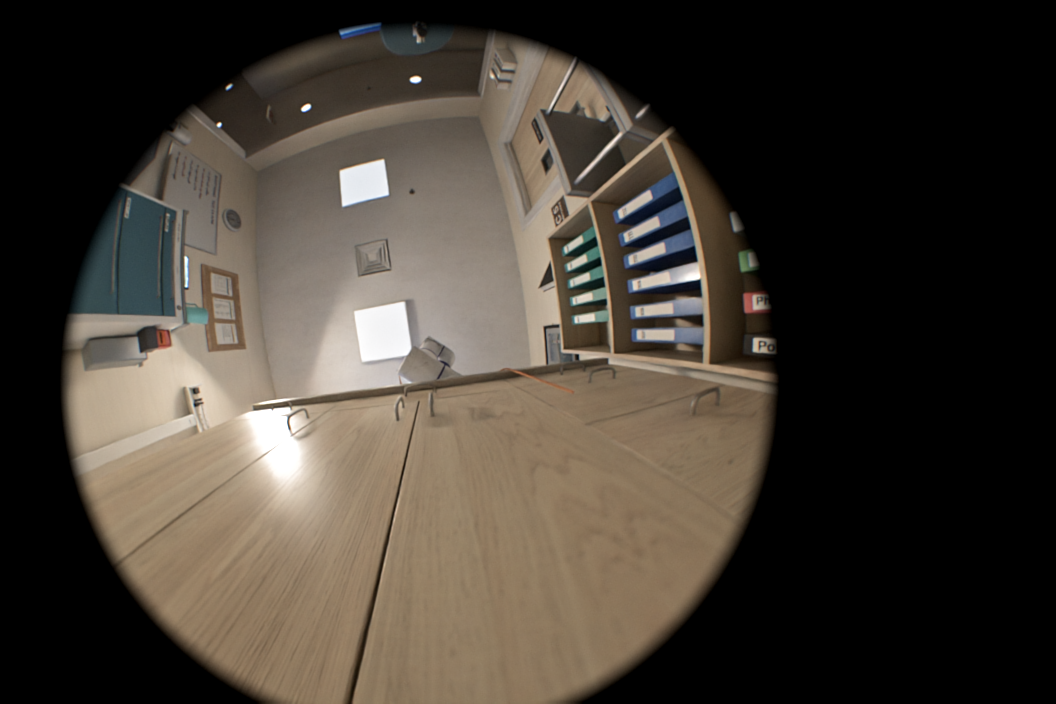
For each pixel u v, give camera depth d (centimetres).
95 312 39.8
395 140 185.4
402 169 193.9
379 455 32.8
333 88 164.7
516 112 109.4
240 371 196.4
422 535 16.5
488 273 212.6
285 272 223.0
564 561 11.0
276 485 25.8
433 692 5.0
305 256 218.6
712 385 28.2
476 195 196.1
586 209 67.3
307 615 9.3
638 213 44.7
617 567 8.9
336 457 33.5
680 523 9.2
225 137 125.7
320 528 17.9
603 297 73.2
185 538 13.9
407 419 48.3
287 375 245.7
